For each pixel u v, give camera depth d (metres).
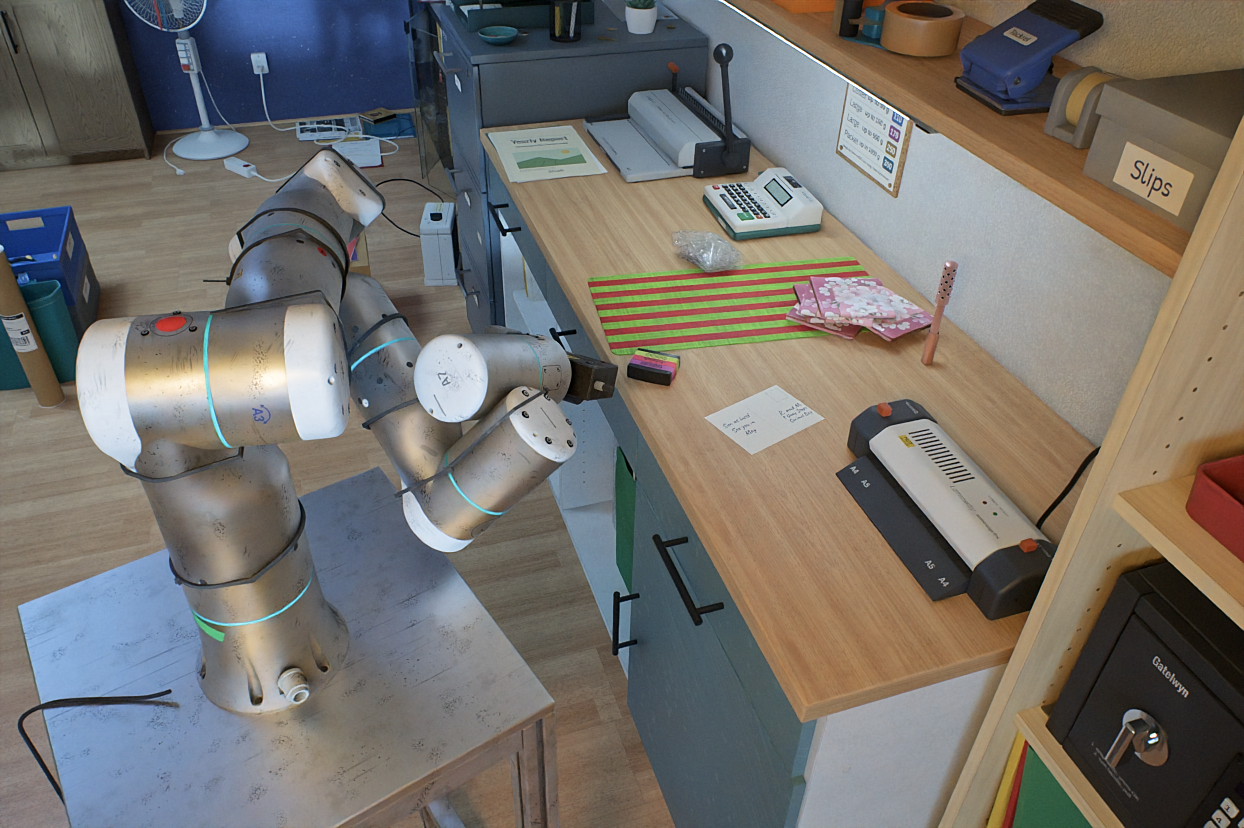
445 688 0.994
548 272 1.920
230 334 0.766
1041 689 1.063
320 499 1.222
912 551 1.176
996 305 1.552
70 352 2.834
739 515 1.239
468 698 0.985
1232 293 0.753
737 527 1.221
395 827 1.775
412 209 3.898
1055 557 0.935
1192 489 0.835
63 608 1.069
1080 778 1.012
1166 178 0.895
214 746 0.934
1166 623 0.867
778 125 2.165
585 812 1.808
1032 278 1.460
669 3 2.658
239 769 0.914
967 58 1.163
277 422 0.778
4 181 4.031
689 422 1.396
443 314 3.244
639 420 1.419
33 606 1.070
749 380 1.486
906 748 1.149
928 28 1.270
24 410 2.765
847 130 1.874
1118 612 0.921
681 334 1.585
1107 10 1.239
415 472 1.073
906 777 1.197
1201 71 1.126
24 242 3.129
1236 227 0.708
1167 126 0.879
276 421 0.777
